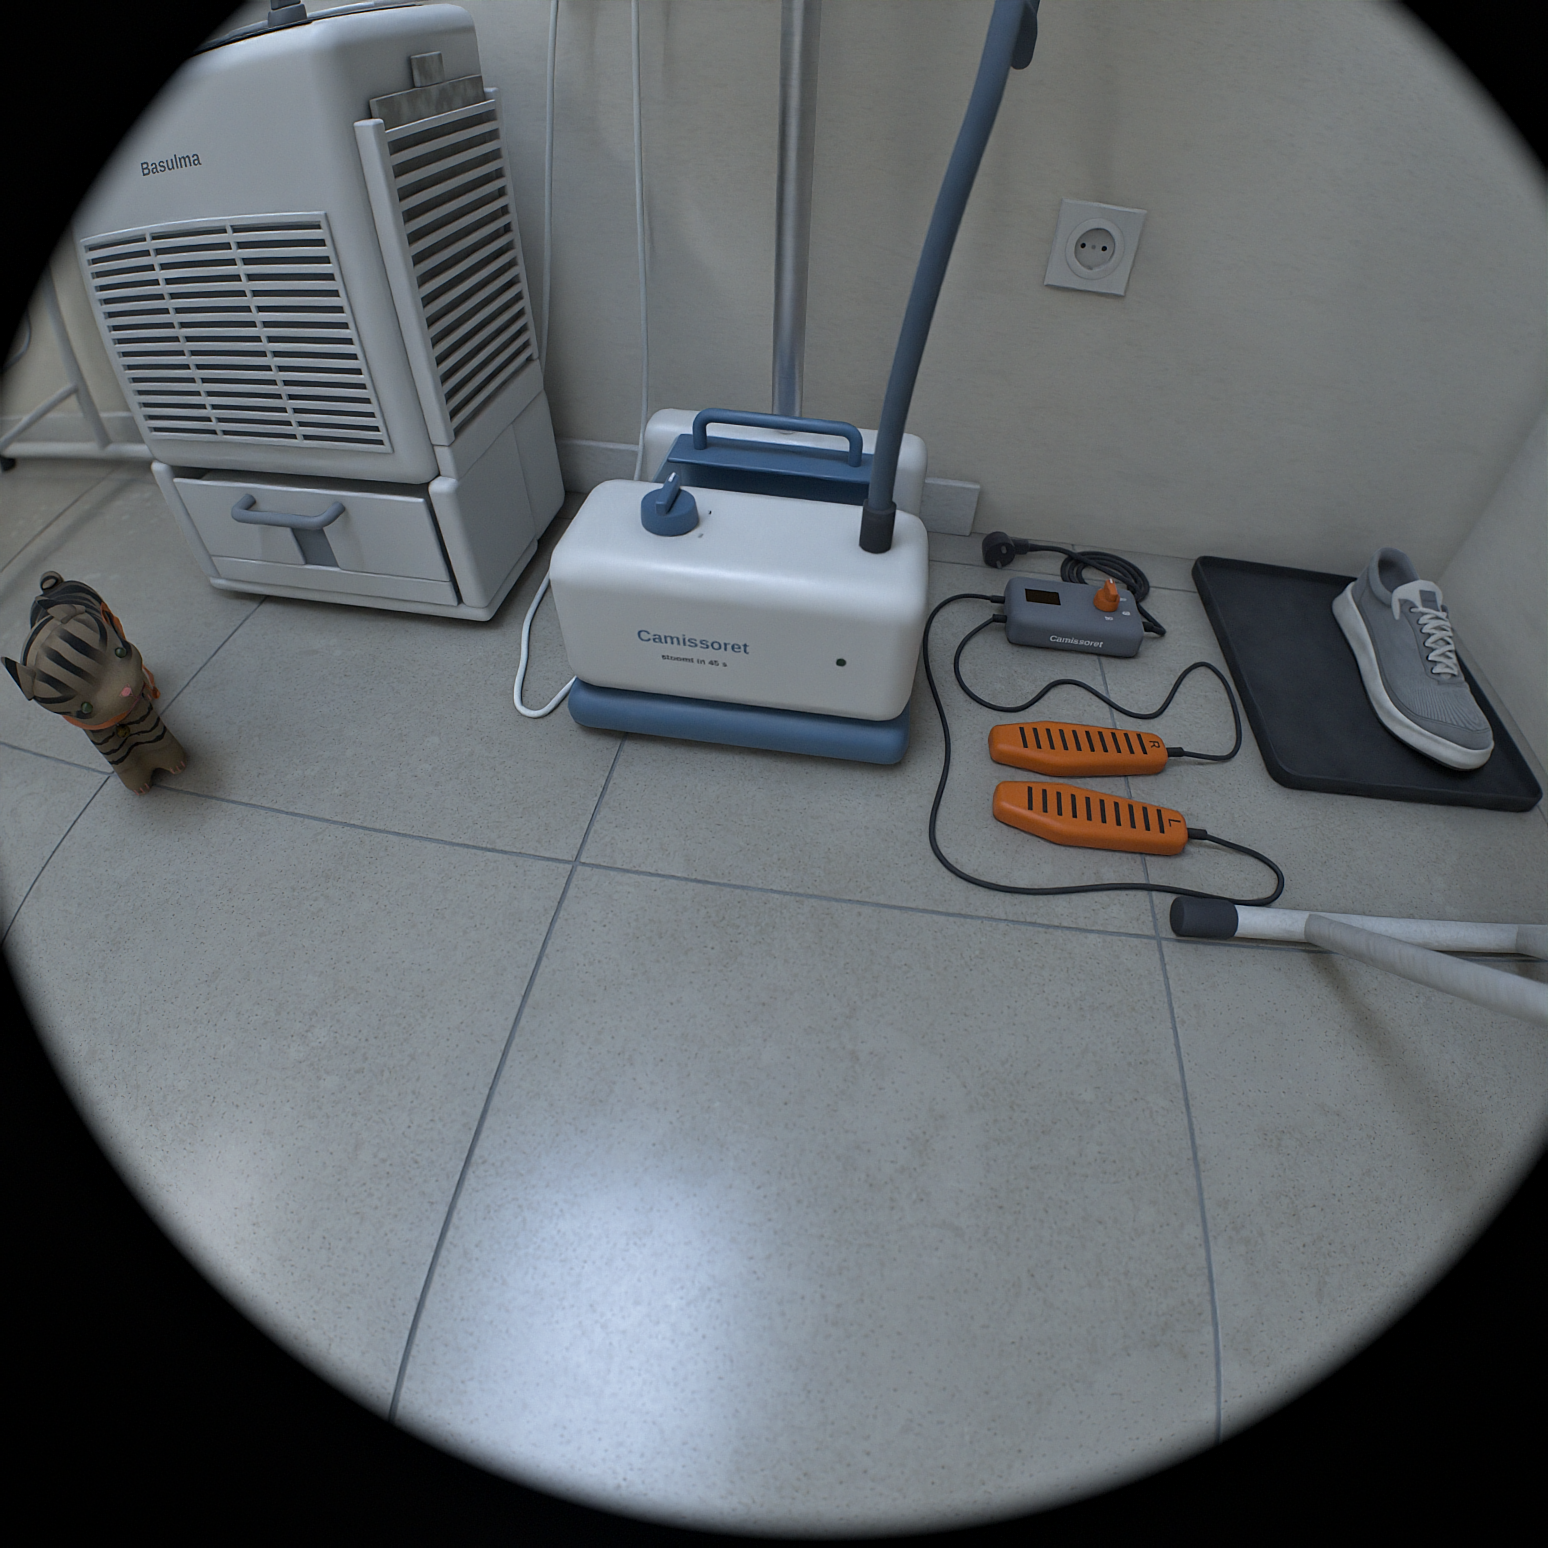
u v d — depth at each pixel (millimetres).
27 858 519
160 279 517
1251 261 690
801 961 528
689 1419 335
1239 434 811
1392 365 733
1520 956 544
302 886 538
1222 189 651
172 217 486
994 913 564
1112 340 762
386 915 529
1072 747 657
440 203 560
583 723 650
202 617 743
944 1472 320
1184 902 547
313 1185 396
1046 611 768
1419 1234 397
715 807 618
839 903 563
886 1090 468
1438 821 646
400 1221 390
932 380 814
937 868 589
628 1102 453
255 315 536
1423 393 746
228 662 699
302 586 732
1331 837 629
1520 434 754
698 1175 426
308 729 647
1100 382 793
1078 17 576
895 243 724
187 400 593
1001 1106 464
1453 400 745
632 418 884
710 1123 448
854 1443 331
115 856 535
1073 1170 437
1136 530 910
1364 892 589
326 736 643
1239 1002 519
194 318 540
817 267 748
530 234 750
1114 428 826
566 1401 334
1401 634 735
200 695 665
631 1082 462
